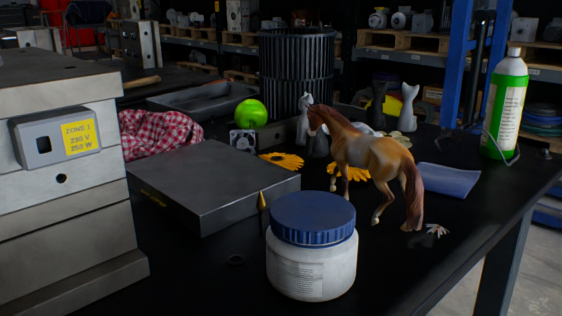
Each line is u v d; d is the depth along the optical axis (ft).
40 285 1.437
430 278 1.619
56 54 1.720
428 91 13.625
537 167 2.602
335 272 1.455
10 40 4.746
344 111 3.818
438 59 12.025
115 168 1.519
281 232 1.459
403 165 1.768
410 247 1.815
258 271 1.673
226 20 20.088
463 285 6.069
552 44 10.045
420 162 2.655
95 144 1.341
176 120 2.834
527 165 2.633
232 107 3.735
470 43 8.008
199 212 1.878
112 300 1.518
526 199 2.210
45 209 1.383
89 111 1.310
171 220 2.048
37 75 1.290
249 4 18.193
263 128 2.949
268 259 1.548
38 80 1.216
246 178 2.209
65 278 1.496
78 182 1.438
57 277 1.473
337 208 1.537
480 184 2.386
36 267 1.412
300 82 3.377
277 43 3.305
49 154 1.254
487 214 2.069
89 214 1.496
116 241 1.599
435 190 2.285
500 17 8.626
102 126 1.445
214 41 19.487
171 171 2.302
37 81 1.203
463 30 7.345
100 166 1.478
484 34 8.092
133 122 3.047
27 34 4.796
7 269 1.347
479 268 6.432
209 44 19.819
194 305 1.494
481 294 3.167
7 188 1.286
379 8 13.142
